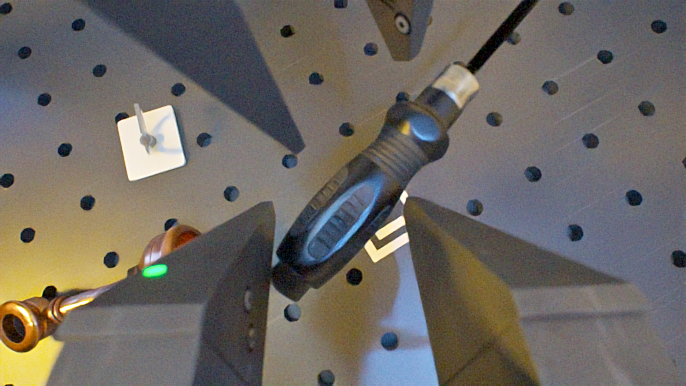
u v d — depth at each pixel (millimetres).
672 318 241
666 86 271
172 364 61
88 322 63
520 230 256
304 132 278
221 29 70
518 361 66
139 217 272
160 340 63
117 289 72
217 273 79
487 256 84
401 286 253
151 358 61
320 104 282
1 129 291
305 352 248
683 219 252
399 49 131
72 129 288
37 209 277
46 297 268
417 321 248
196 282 75
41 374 254
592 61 277
